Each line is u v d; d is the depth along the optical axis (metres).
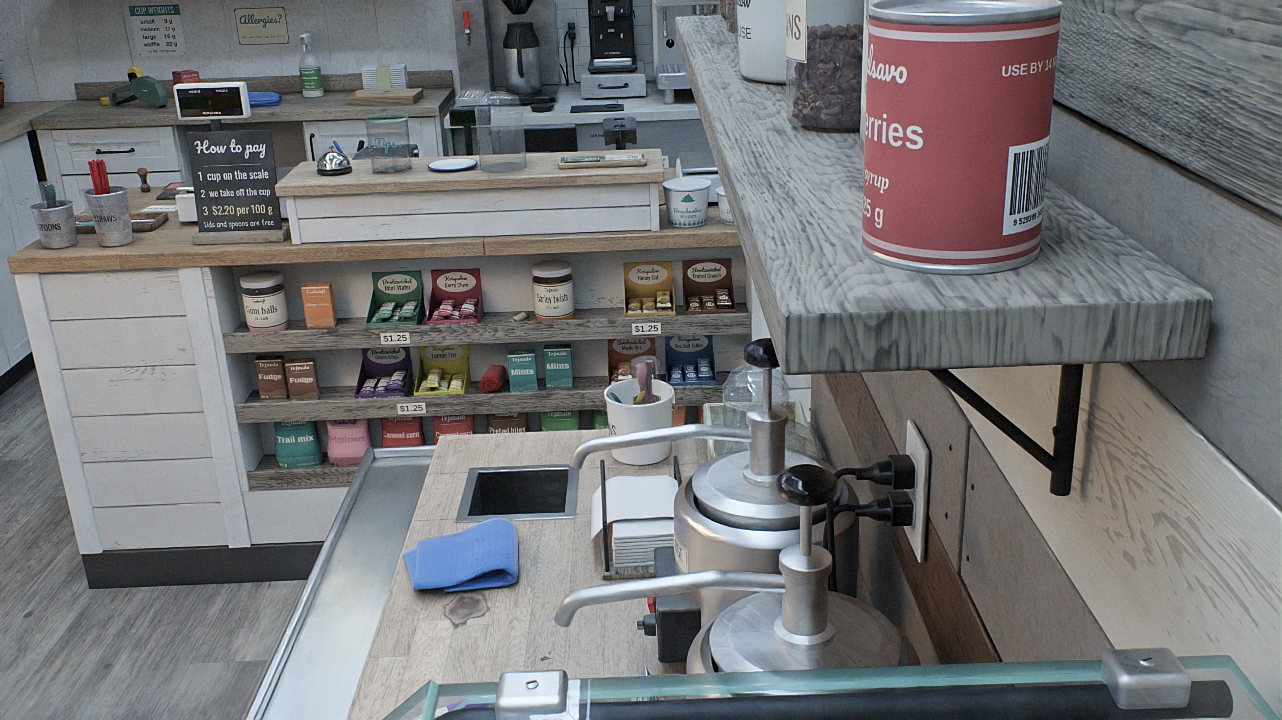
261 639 2.996
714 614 1.275
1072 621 0.758
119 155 4.739
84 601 3.188
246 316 3.033
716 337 3.176
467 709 0.522
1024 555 0.848
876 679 0.529
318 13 4.964
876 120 0.582
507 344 3.174
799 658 1.001
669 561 1.375
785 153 0.841
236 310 3.101
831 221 0.675
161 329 2.986
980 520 0.957
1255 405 0.521
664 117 4.461
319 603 1.541
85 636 3.038
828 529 1.154
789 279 0.582
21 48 4.998
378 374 3.194
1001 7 0.587
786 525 1.243
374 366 3.185
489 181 2.846
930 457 1.104
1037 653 0.829
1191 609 0.592
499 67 4.862
